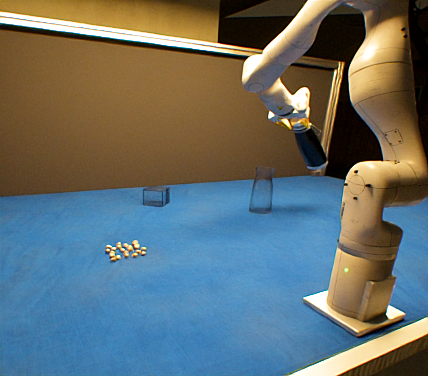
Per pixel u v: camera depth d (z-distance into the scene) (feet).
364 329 1.840
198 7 5.802
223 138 5.668
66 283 2.286
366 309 1.873
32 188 4.555
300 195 5.103
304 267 2.659
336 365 1.628
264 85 2.682
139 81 4.727
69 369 1.532
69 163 4.666
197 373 1.535
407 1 1.801
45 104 4.290
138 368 1.553
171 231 3.358
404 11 1.796
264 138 6.062
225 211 4.119
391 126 1.766
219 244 3.067
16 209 3.898
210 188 5.361
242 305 2.097
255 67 2.564
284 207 4.396
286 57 2.389
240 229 3.490
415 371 3.785
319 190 5.502
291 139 6.361
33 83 4.153
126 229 3.369
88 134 4.652
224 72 5.272
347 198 1.843
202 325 1.885
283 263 2.718
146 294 2.184
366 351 1.734
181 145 5.356
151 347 1.694
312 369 1.596
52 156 4.535
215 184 5.680
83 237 3.118
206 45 4.880
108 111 4.671
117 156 4.942
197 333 1.815
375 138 20.810
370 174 1.671
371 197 1.679
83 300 2.089
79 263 2.589
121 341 1.730
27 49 4.009
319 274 2.549
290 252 2.944
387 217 4.110
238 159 5.955
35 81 4.156
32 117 4.272
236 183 5.826
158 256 2.766
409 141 1.739
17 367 1.533
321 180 6.390
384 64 1.701
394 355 1.799
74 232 3.236
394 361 1.826
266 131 6.030
